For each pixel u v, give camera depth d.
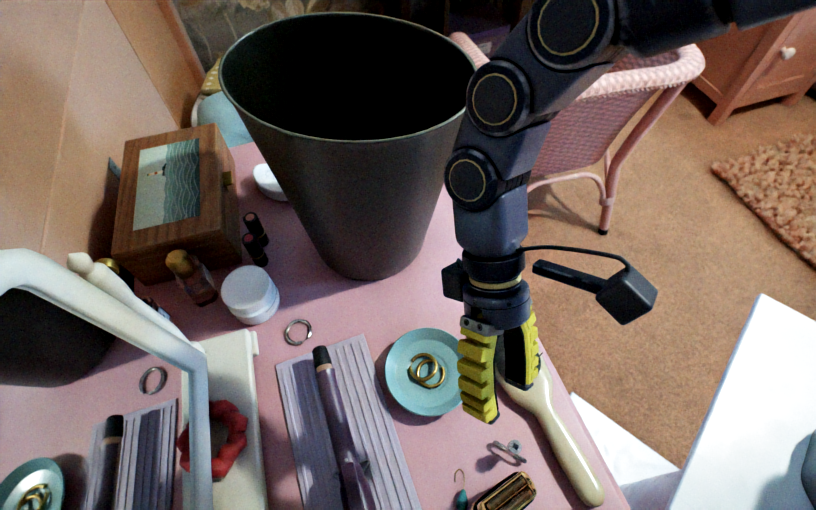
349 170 0.418
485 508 0.384
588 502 0.462
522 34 0.243
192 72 1.768
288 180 0.474
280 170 0.466
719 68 1.800
